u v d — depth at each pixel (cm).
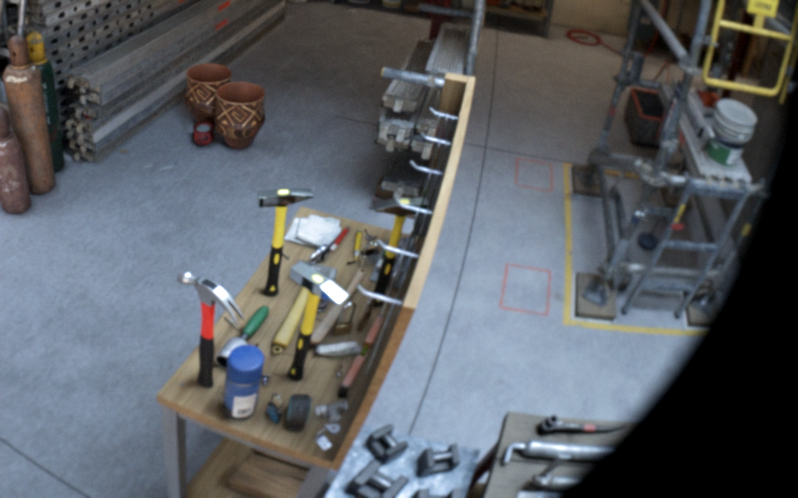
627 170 268.4
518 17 552.2
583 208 246.2
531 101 375.0
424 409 153.1
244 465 121.4
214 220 280.7
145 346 199.6
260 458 127.7
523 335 175.4
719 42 382.5
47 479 133.7
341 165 323.0
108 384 179.5
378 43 503.2
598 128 322.8
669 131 149.4
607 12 487.8
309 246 137.9
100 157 337.7
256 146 349.1
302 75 445.8
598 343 155.2
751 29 122.8
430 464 93.4
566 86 391.2
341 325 105.9
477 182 290.0
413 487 92.1
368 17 570.9
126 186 311.1
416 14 575.7
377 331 102.2
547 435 83.0
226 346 102.0
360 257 128.2
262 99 333.4
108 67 333.7
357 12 586.6
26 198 284.8
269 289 120.6
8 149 271.7
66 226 275.7
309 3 618.5
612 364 140.8
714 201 209.6
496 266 221.3
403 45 496.2
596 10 495.5
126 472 139.4
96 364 189.3
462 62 241.8
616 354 144.9
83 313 217.1
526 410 137.3
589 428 77.5
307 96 411.2
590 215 238.9
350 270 127.3
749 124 131.4
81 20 350.1
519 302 194.8
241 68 462.2
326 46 501.0
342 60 470.5
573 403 131.1
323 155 334.9
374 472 94.4
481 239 242.5
